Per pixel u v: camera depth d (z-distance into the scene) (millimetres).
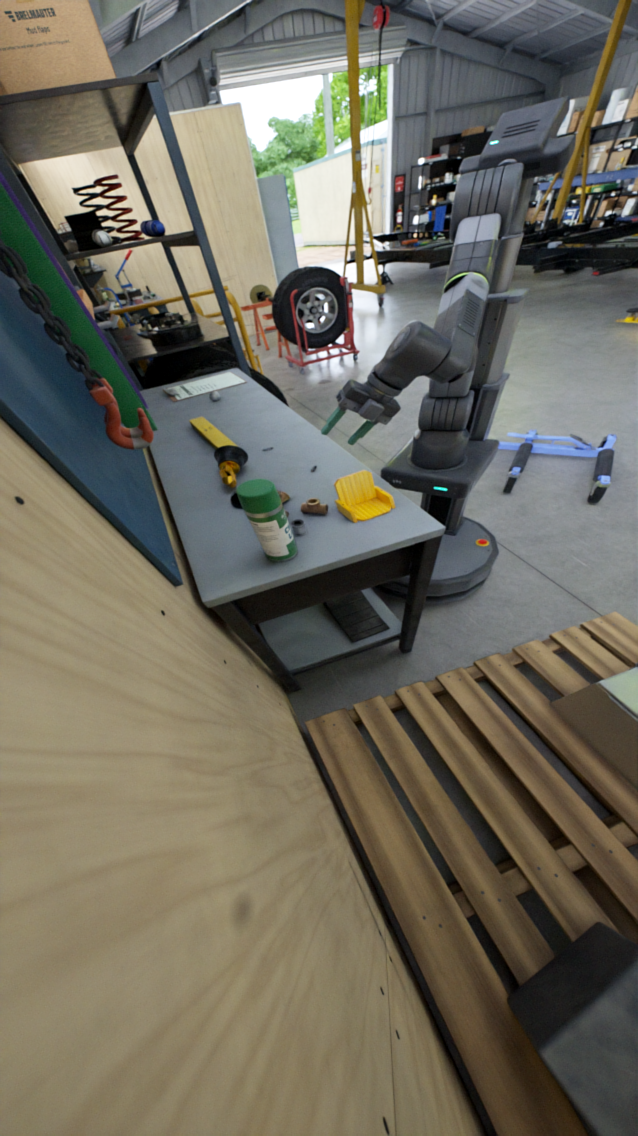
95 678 258
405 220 10136
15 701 183
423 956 776
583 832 881
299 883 433
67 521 350
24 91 1124
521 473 2153
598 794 936
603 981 626
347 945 483
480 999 725
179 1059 165
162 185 4072
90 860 175
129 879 192
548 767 984
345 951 462
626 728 845
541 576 1602
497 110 8922
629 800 911
